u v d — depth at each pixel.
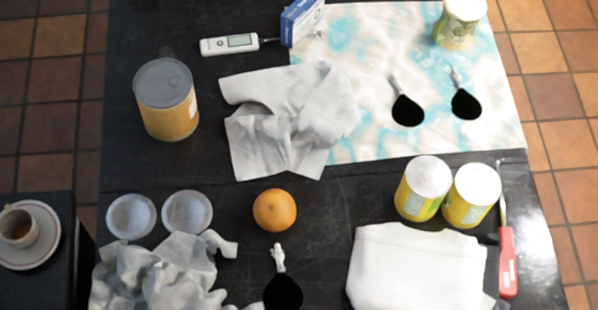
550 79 2.369
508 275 1.034
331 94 1.196
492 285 1.028
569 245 2.049
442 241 1.072
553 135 2.251
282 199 1.037
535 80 2.364
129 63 1.233
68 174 2.100
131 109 1.183
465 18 1.193
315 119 1.119
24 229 1.023
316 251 1.066
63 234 1.040
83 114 2.213
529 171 1.154
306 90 1.211
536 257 1.075
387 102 1.212
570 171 2.183
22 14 2.419
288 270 1.048
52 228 1.028
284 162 1.125
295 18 1.189
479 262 1.041
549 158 2.206
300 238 1.076
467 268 1.032
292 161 1.133
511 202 1.123
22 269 1.007
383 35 1.289
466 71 1.255
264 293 1.022
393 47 1.275
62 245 1.030
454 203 1.048
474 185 1.023
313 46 1.267
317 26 1.290
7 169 2.098
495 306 1.015
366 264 1.037
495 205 1.119
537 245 1.085
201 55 1.248
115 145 1.146
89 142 2.161
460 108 1.198
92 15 2.427
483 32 1.303
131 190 1.107
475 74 1.253
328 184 1.126
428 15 1.320
